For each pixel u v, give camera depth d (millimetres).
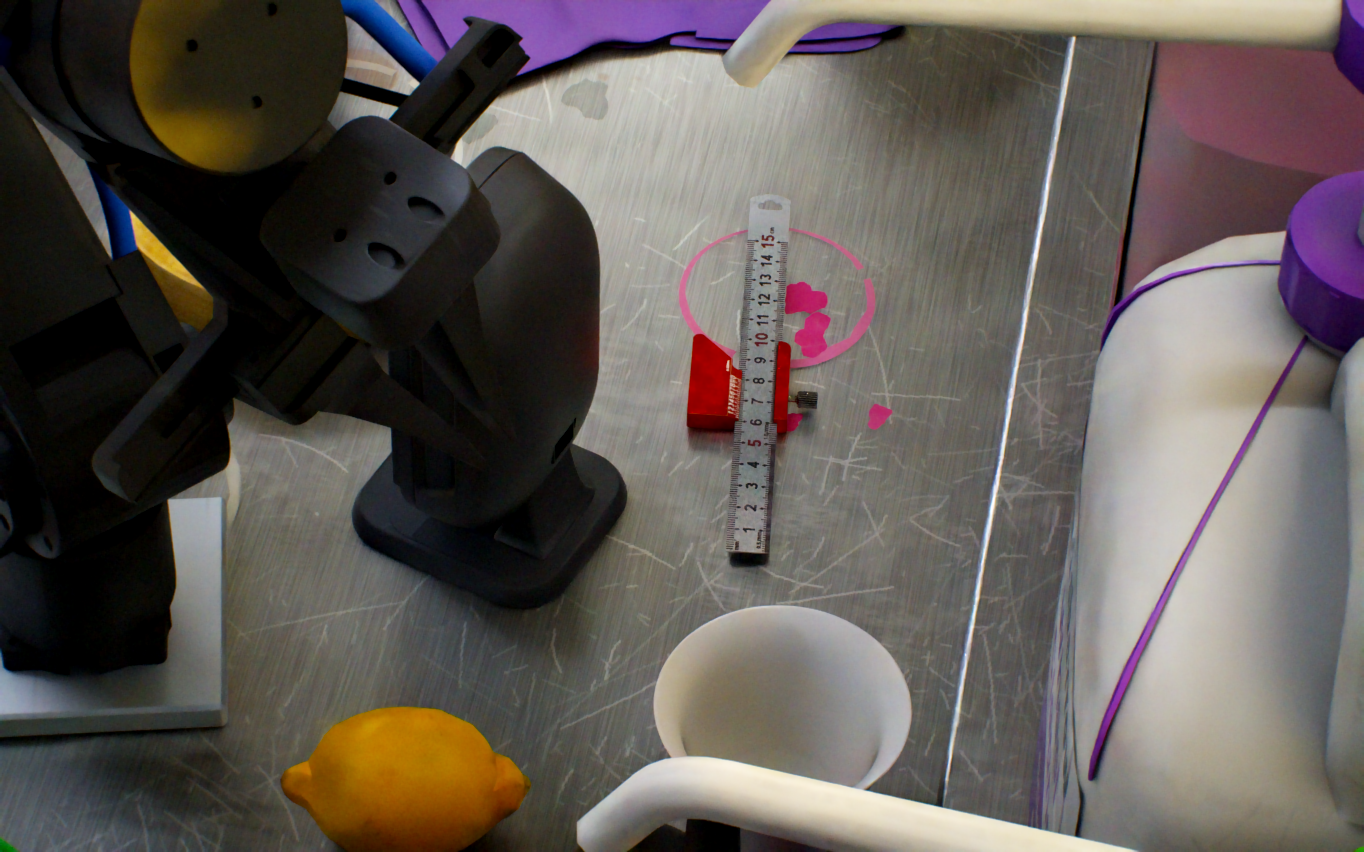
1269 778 908
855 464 1336
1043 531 1251
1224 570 930
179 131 942
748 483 1322
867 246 1409
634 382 1360
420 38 1477
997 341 1378
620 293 1389
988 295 1393
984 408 1355
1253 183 1140
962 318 1385
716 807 754
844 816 748
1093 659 940
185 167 1015
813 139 1447
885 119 1455
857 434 1345
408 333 980
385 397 1076
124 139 965
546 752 1248
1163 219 1170
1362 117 1111
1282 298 972
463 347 1089
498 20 1479
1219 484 944
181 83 940
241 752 1245
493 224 988
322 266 974
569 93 1461
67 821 1225
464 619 1285
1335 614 922
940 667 1275
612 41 1476
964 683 1207
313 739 1249
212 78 944
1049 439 1278
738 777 754
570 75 1468
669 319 1381
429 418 1089
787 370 1355
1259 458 947
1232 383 964
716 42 1480
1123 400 982
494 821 1206
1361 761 898
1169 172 1156
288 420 1048
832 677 1204
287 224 984
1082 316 1317
